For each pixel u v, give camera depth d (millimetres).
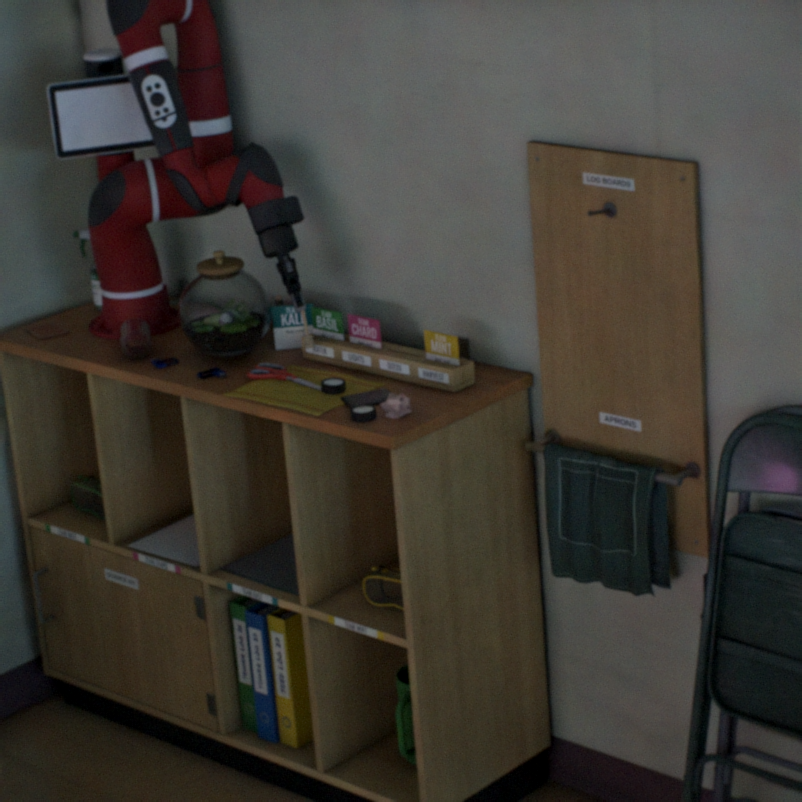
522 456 4782
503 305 4755
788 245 4236
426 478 4572
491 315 4786
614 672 4862
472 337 4842
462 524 4679
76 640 5428
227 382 4851
